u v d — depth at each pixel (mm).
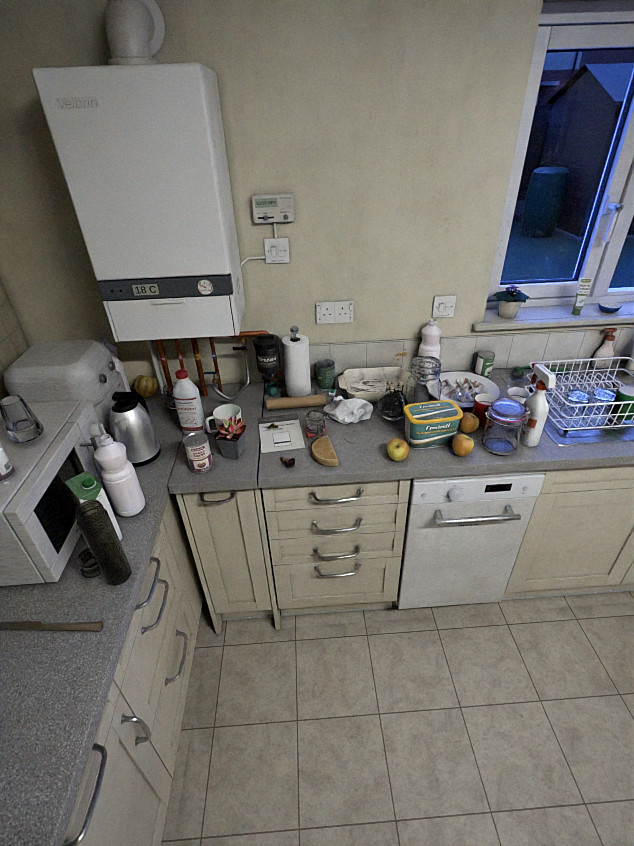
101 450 1158
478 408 1549
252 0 1227
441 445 1495
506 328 1794
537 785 1474
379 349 1844
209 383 1894
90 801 903
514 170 1644
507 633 1900
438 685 1738
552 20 1398
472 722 1630
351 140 1427
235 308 1419
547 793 1456
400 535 1641
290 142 1420
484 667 1788
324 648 1871
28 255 1564
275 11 1243
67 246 1555
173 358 1819
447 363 1901
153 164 1175
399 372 1853
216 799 1469
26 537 994
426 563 1725
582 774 1494
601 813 1411
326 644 1884
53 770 785
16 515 955
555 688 1716
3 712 865
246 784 1499
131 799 1111
